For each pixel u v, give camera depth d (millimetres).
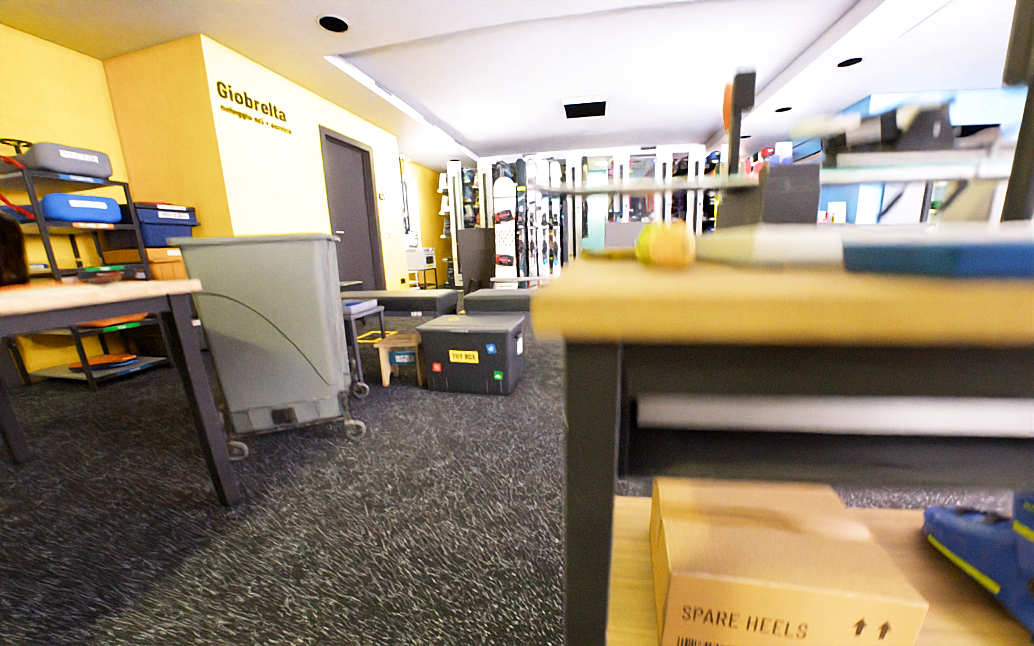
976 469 257
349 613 732
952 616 467
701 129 5532
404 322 3924
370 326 3773
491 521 1008
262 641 668
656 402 340
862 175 412
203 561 856
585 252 632
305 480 1199
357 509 1059
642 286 231
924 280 208
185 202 2682
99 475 1208
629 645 473
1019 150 299
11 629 665
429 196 7230
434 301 2269
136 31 2238
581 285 247
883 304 190
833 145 430
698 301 209
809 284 221
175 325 917
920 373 207
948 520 551
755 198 416
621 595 550
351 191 4206
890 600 361
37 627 672
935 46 2707
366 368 2402
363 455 1357
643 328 218
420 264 6094
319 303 1322
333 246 1607
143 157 2661
